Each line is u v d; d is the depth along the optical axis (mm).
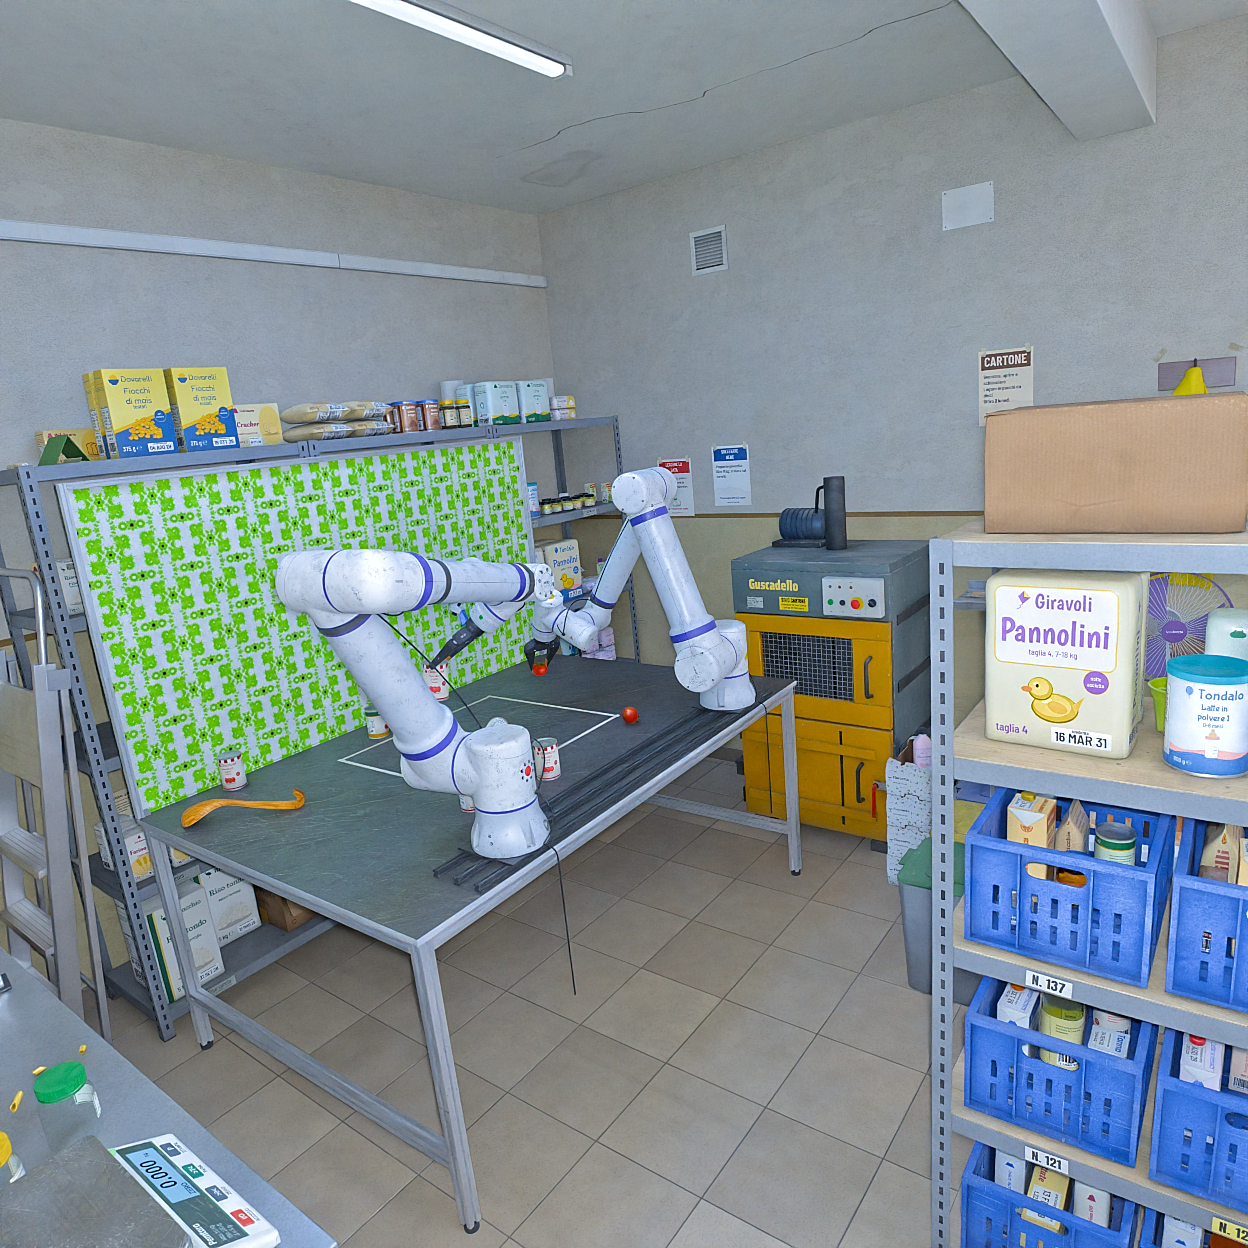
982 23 1989
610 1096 2384
